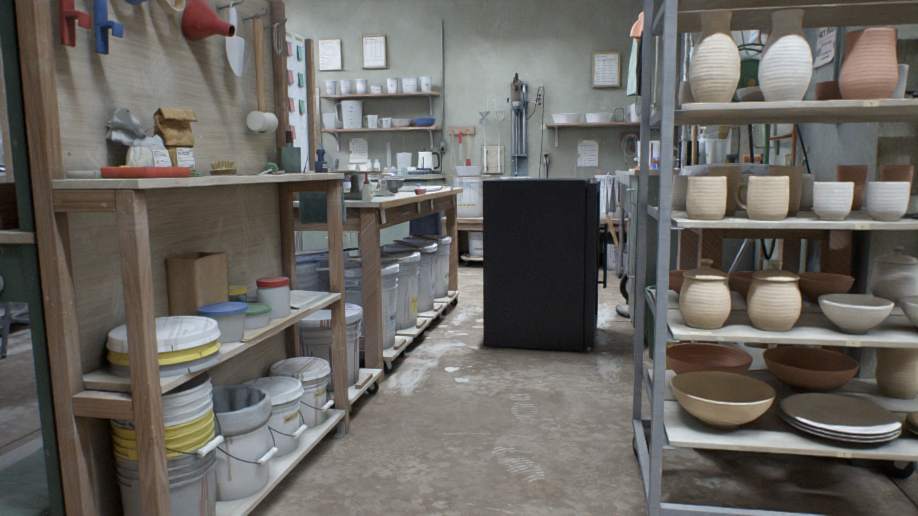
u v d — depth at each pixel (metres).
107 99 1.375
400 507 1.748
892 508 1.705
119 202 1.168
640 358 1.970
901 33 1.765
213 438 1.431
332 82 6.197
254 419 1.622
